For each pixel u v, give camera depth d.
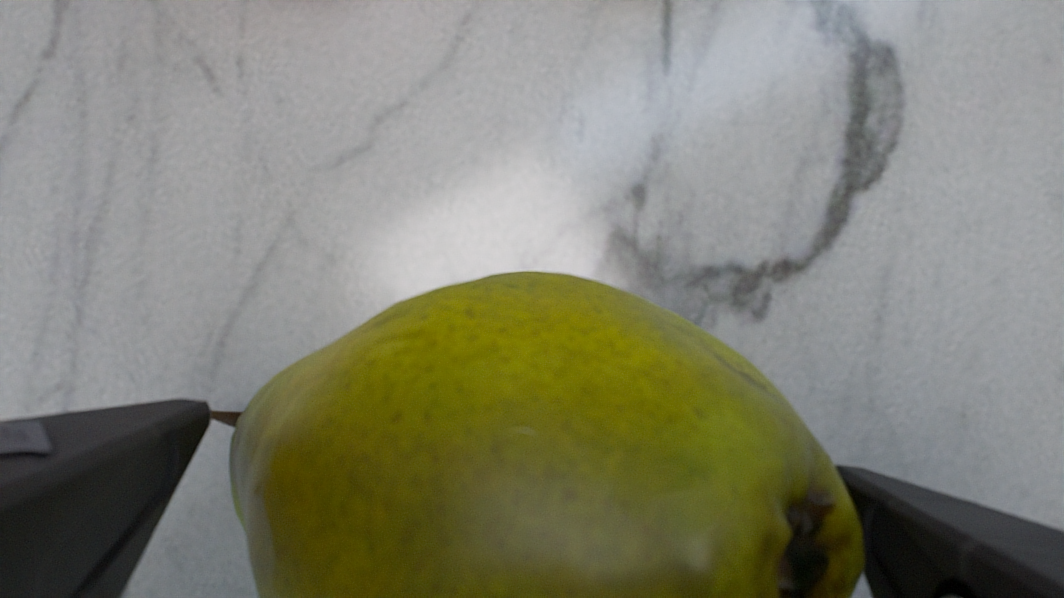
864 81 0.140
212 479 0.143
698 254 0.141
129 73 0.144
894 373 0.139
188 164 0.144
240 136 0.143
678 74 0.141
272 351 0.143
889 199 0.140
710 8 0.141
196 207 0.143
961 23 0.140
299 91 0.143
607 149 0.141
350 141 0.143
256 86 0.143
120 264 0.144
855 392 0.140
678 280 0.141
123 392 0.143
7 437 0.067
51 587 0.063
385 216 0.142
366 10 0.143
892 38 0.140
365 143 0.143
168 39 0.144
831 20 0.140
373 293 0.142
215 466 0.143
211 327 0.143
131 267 0.144
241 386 0.143
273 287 0.143
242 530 0.142
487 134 0.142
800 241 0.140
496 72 0.142
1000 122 0.139
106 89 0.144
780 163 0.140
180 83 0.144
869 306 0.140
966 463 0.139
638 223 0.141
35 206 0.144
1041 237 0.139
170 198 0.144
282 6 0.143
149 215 0.144
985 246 0.139
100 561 0.071
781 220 0.140
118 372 0.143
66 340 0.144
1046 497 0.138
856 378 0.140
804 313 0.140
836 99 0.140
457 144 0.142
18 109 0.145
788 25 0.141
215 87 0.144
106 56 0.144
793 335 0.140
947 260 0.139
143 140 0.144
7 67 0.145
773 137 0.141
